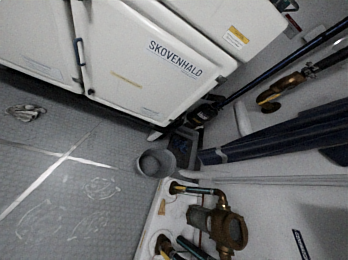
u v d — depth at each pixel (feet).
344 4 1.979
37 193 2.076
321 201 1.467
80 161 2.612
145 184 2.992
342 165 1.458
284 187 1.827
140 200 2.751
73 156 2.606
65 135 2.752
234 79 3.476
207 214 2.007
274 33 1.046
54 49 1.475
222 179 2.600
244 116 3.397
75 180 2.406
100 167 2.733
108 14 1.070
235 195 2.371
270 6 0.927
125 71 1.556
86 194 2.369
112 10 1.038
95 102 2.405
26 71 1.890
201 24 1.050
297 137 1.924
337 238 1.247
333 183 1.331
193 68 1.370
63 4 1.070
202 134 4.854
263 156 2.199
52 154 2.453
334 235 1.271
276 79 3.201
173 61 1.328
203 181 3.316
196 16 1.012
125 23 1.099
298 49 2.365
